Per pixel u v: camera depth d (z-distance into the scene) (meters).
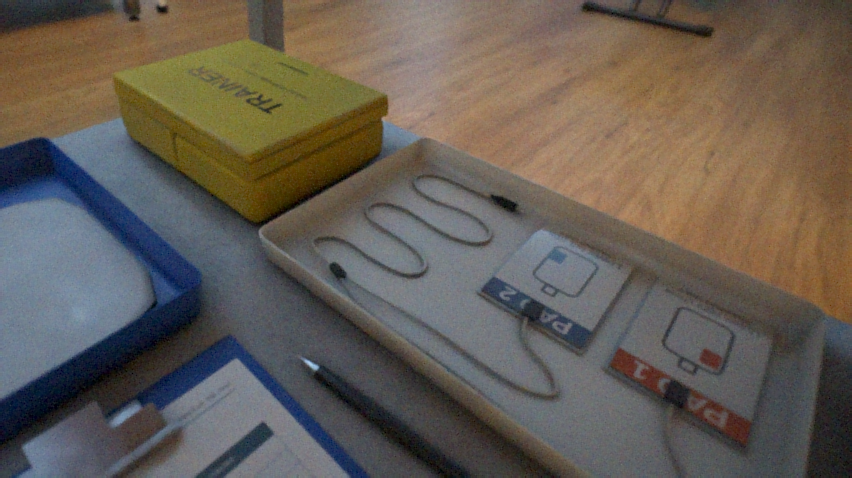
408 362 0.354
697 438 0.322
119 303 0.388
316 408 0.331
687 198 0.953
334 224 0.487
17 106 1.147
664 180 1.003
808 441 0.295
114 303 0.388
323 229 0.480
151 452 0.296
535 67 1.503
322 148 0.505
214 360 0.355
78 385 0.323
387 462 0.304
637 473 0.302
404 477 0.297
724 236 0.860
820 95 1.415
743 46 1.767
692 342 0.380
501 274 0.433
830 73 1.572
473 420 0.329
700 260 0.433
